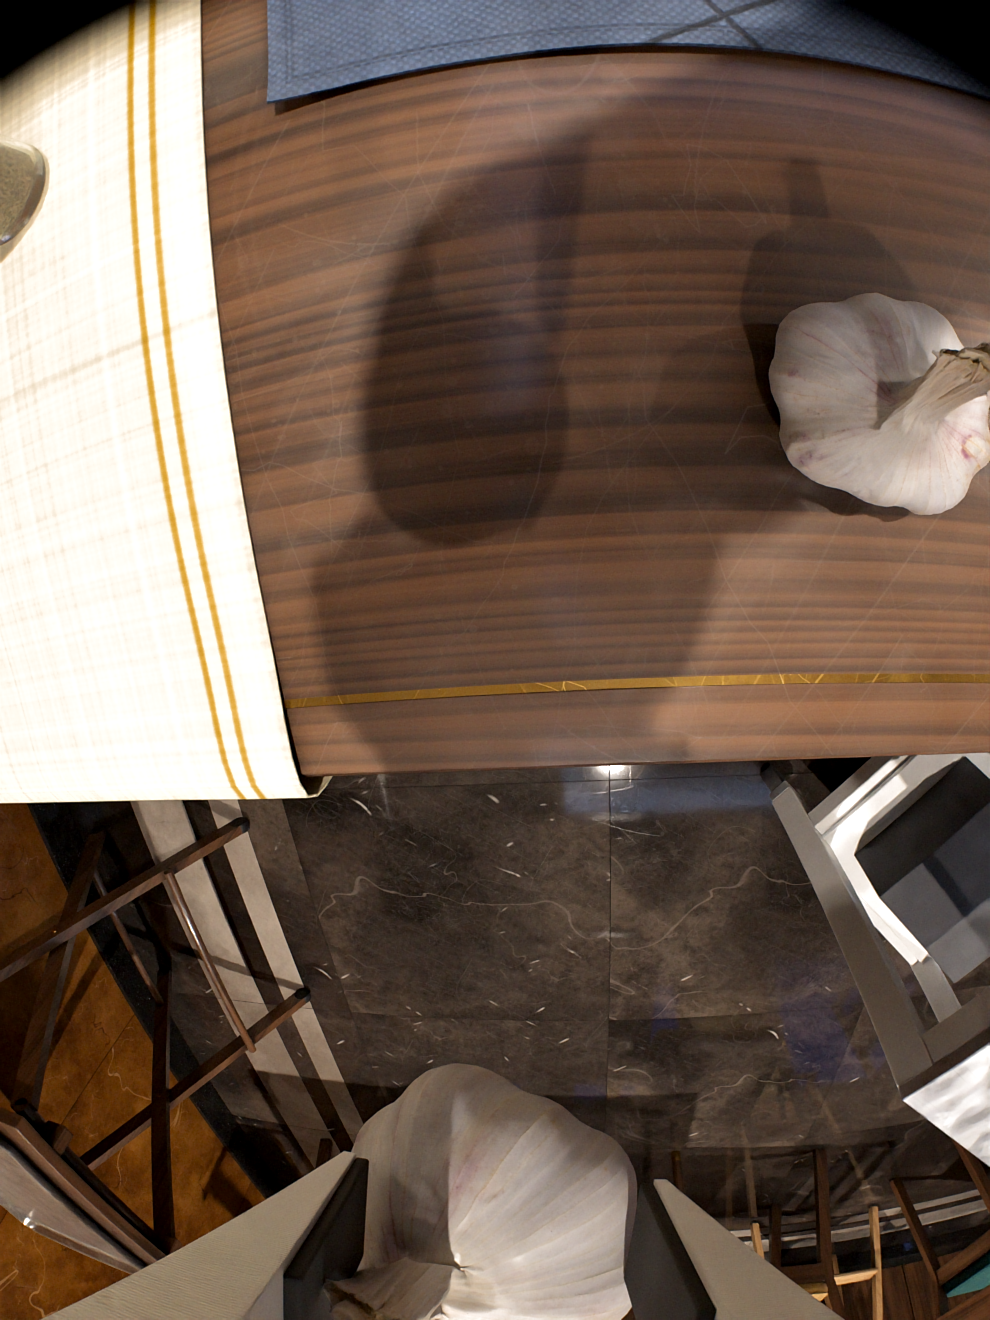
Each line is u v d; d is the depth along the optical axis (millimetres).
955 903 700
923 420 97
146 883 989
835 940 1139
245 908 1284
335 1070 1526
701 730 190
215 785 217
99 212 127
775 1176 1596
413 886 1191
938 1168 1563
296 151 120
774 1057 1319
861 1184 1614
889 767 744
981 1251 1098
